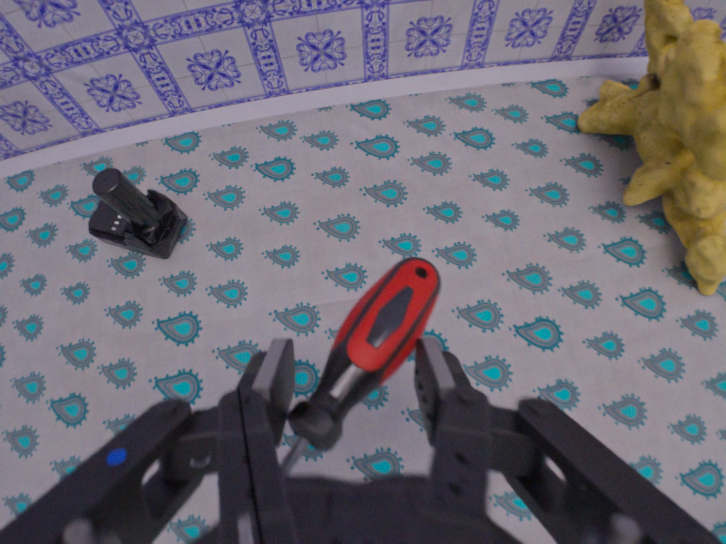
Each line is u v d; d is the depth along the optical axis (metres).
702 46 0.223
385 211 0.382
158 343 0.342
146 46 0.348
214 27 0.347
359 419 0.315
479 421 0.097
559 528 0.085
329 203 0.387
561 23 0.399
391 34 0.389
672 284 0.345
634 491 0.072
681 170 0.312
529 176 0.391
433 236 0.370
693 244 0.305
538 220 0.373
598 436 0.302
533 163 0.397
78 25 0.310
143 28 0.331
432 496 0.068
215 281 0.362
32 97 0.365
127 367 0.335
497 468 0.103
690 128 0.252
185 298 0.357
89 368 0.336
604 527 0.072
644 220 0.370
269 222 0.382
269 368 0.123
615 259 0.356
